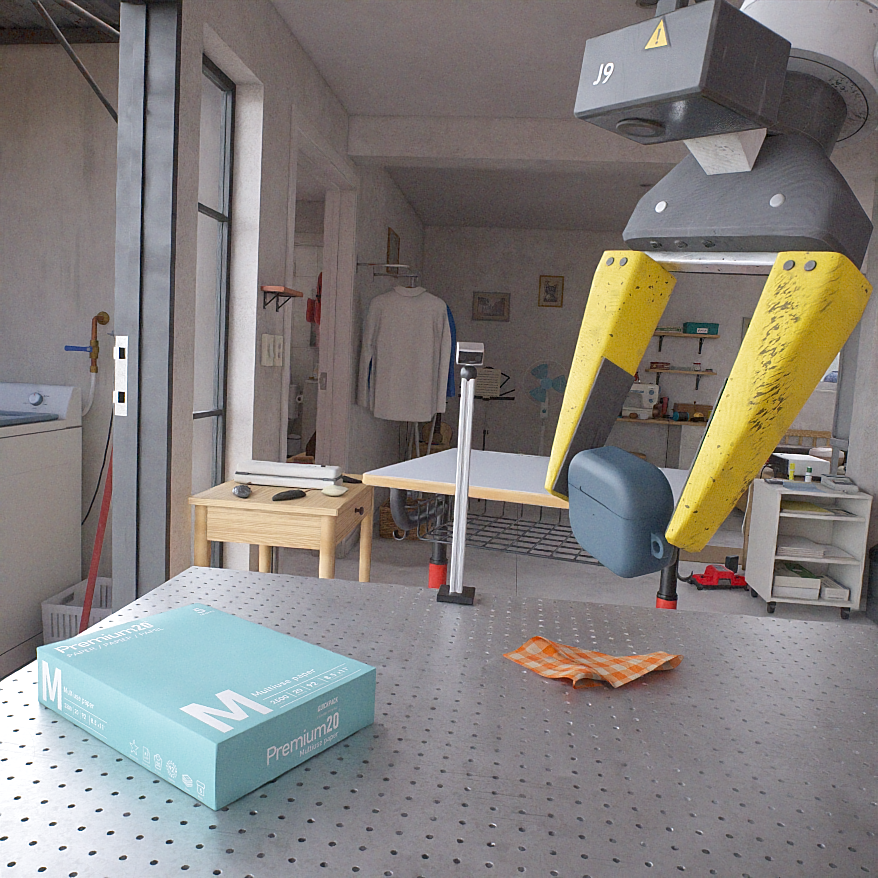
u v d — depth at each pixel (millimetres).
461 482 1206
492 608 1185
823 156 290
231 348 2657
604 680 935
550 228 6581
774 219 290
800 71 308
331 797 653
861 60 293
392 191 5078
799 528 3843
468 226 6684
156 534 2039
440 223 6627
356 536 4562
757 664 1006
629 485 299
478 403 6820
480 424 6835
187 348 2108
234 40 2284
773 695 909
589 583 3956
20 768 667
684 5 289
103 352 2823
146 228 1962
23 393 2717
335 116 3505
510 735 780
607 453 327
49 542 2619
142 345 1994
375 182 4505
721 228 309
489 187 5165
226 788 630
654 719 832
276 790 658
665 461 6636
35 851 558
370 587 1260
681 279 6506
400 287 4208
